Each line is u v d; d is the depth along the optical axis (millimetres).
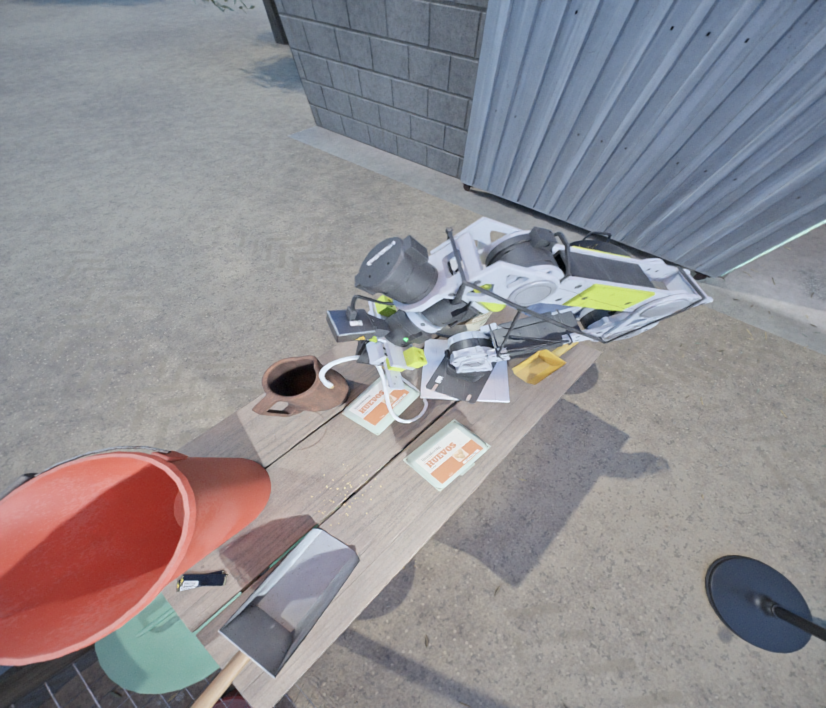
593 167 1588
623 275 250
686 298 257
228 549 452
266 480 487
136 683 573
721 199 1396
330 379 460
